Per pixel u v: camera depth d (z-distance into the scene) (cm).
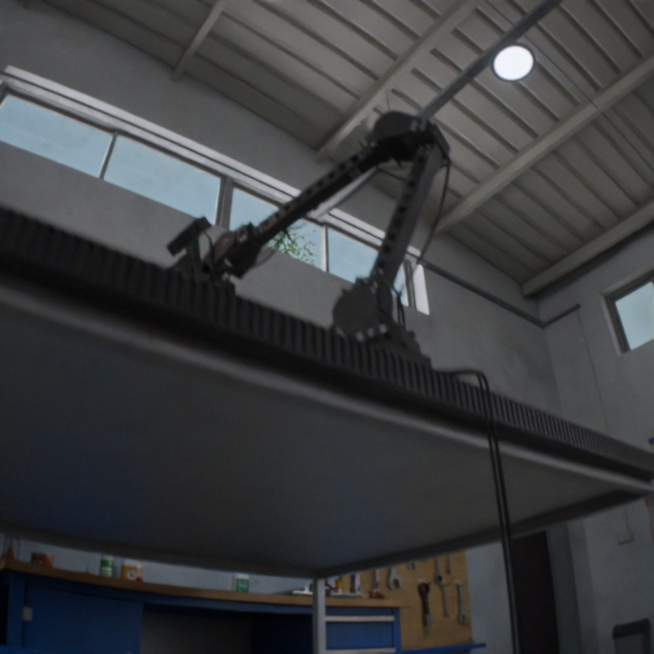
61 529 140.5
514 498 113.8
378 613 255.6
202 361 53.4
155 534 139.5
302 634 238.5
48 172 333.0
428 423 69.7
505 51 309.9
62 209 328.6
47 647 166.0
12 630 160.9
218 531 134.2
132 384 64.0
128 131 409.7
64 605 177.7
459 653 355.8
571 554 481.6
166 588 199.9
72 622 176.3
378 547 156.2
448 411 68.9
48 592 176.3
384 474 94.7
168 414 71.5
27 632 164.2
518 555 467.0
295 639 241.4
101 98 387.9
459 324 532.3
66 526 136.4
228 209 436.4
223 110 466.3
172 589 201.1
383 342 77.0
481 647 349.1
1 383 63.8
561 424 83.5
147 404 68.8
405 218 91.6
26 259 42.0
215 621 273.5
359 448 83.2
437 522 129.8
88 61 396.2
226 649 269.1
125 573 246.3
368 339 81.4
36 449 84.3
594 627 458.7
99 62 402.9
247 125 476.3
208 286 52.7
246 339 53.3
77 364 59.8
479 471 95.5
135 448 82.7
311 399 60.4
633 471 98.5
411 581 356.6
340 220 482.4
